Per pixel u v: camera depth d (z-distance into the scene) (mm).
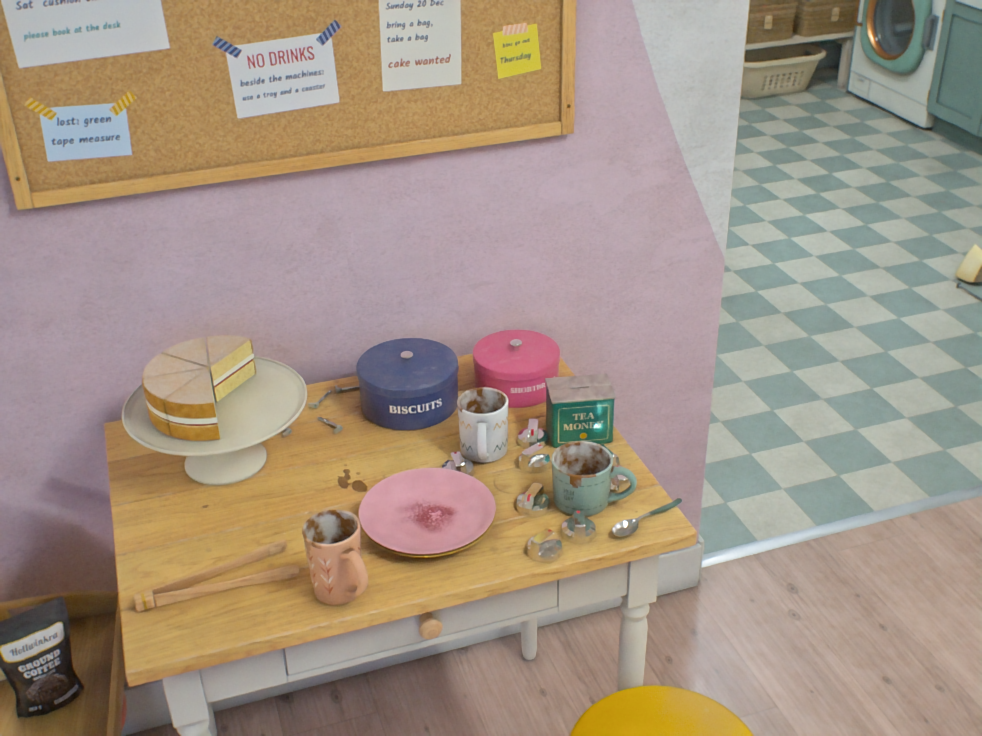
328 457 1819
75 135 1686
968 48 4776
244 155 1785
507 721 2297
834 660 2421
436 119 1860
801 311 3740
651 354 2263
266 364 1857
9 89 1627
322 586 1511
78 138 1690
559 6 1834
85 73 1650
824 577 2643
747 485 2947
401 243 1963
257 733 2283
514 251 2045
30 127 1661
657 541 1629
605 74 1933
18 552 2015
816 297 3821
